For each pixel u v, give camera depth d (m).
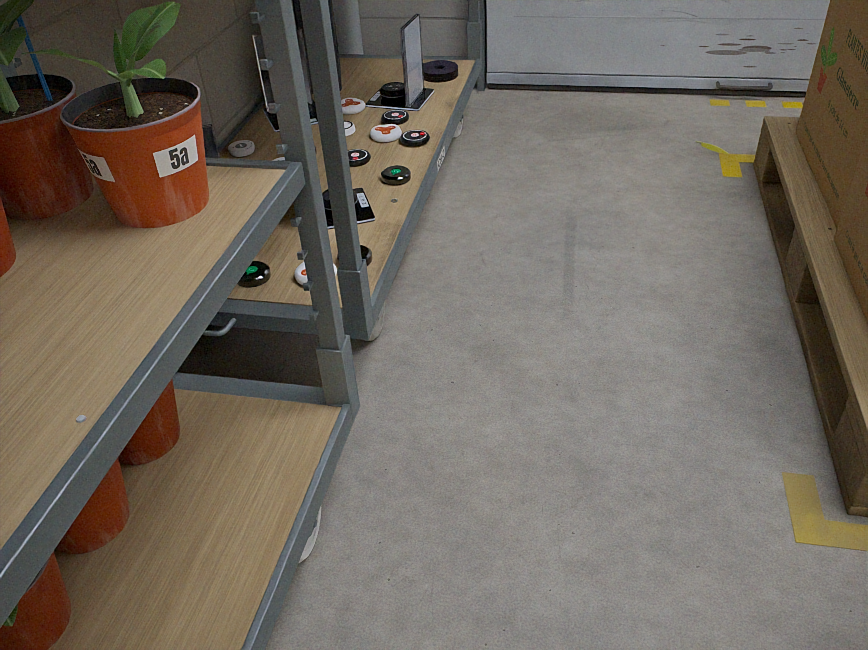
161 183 0.780
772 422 1.352
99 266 0.759
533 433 1.359
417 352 1.550
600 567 1.139
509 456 1.320
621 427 1.360
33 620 0.832
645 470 1.280
